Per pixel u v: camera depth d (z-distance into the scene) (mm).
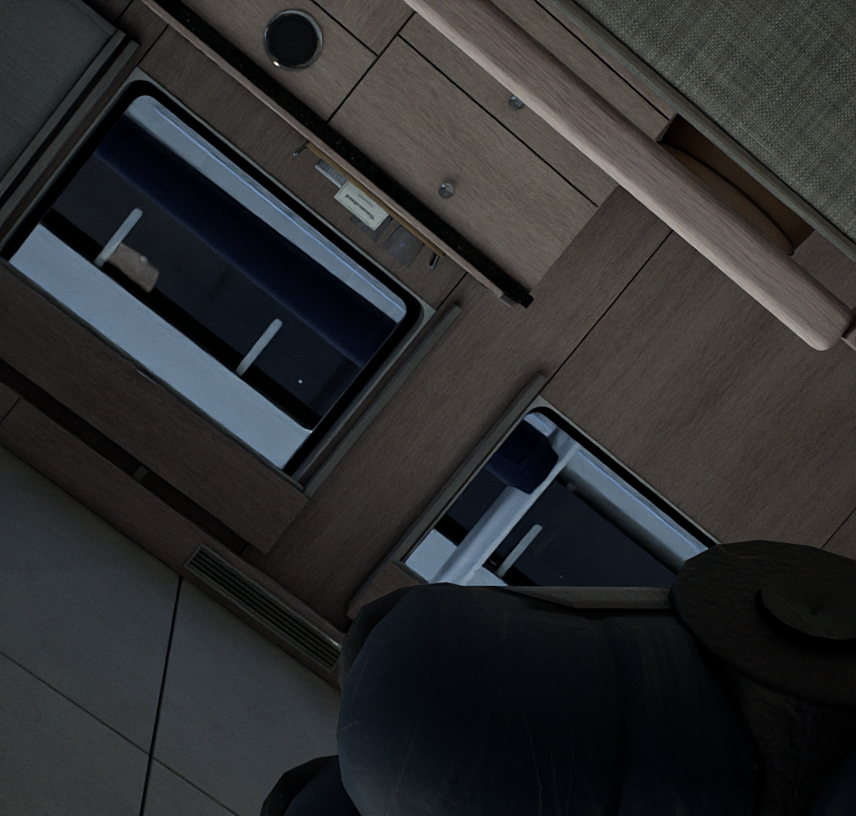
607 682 56
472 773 54
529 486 7498
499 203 3100
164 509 3545
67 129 3396
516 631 56
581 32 3049
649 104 3096
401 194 3053
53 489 3458
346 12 2984
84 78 3378
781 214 3205
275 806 70
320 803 66
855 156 783
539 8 3029
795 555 64
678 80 778
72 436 3482
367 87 3019
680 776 55
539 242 3127
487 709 54
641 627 58
